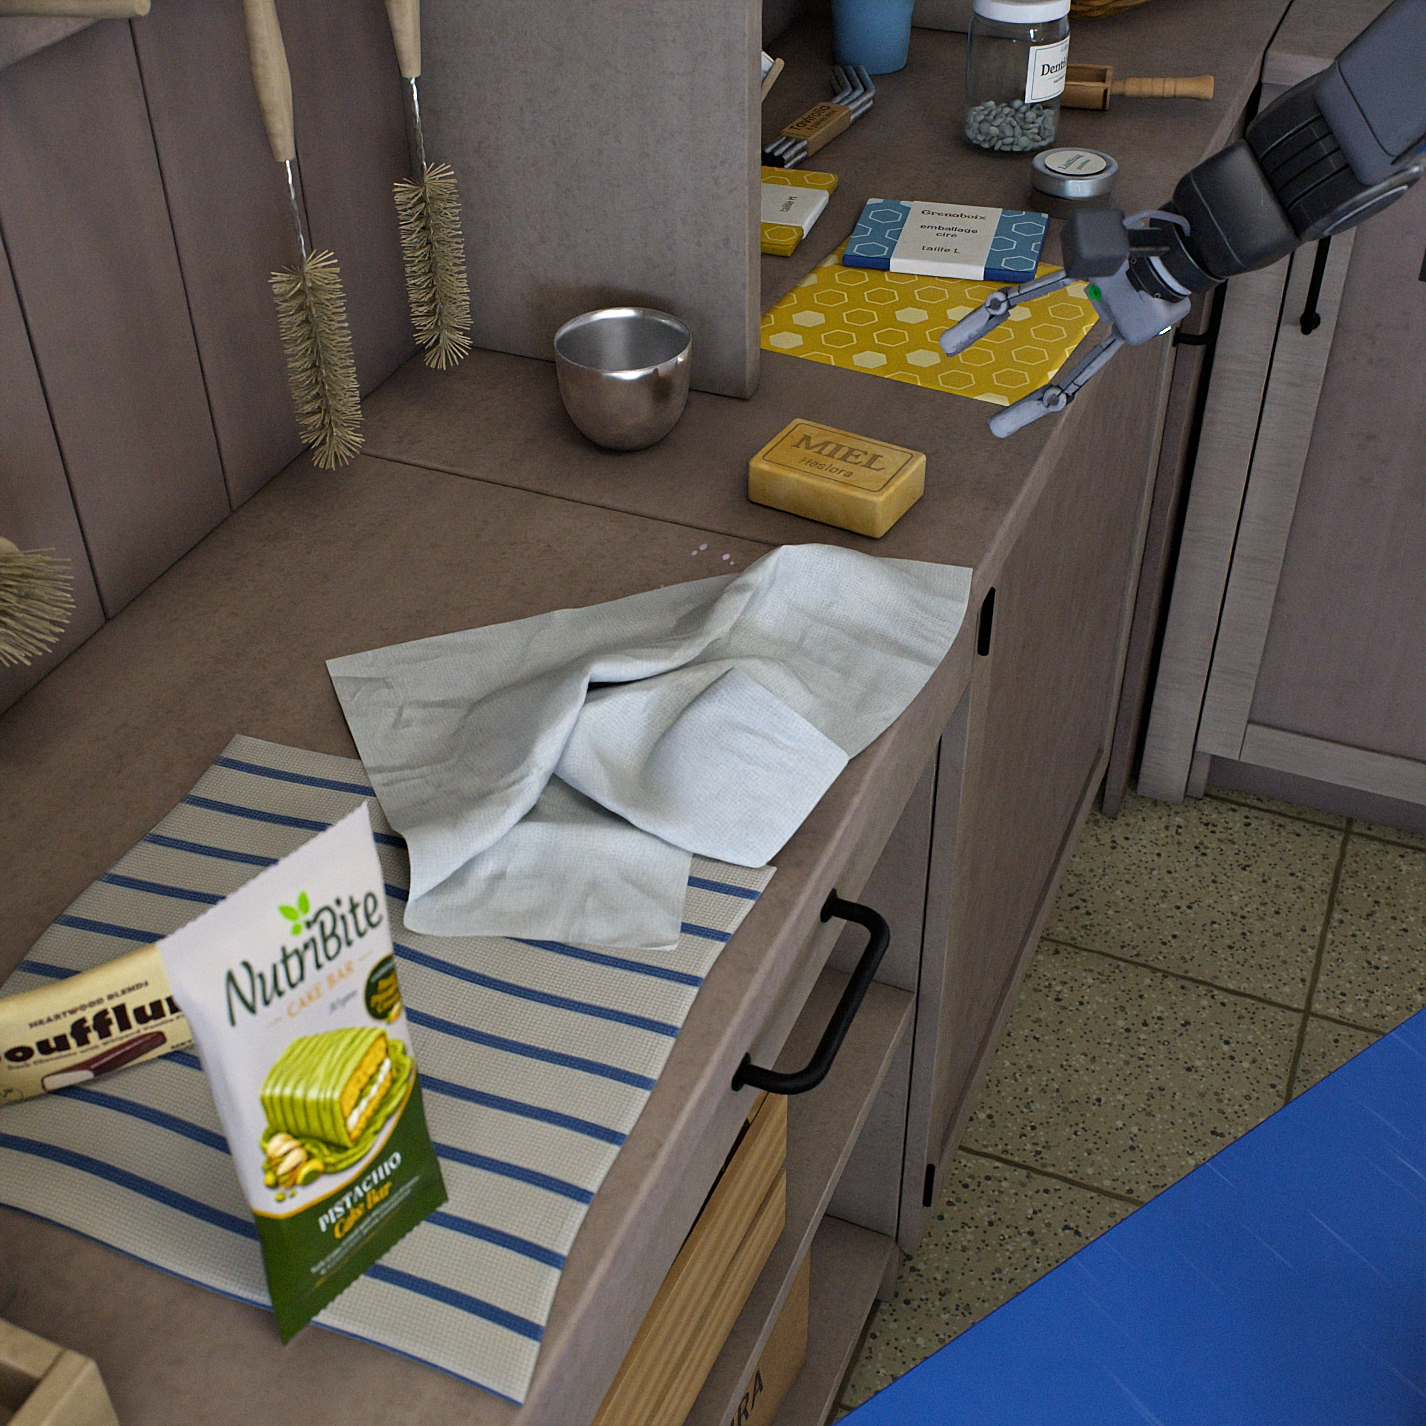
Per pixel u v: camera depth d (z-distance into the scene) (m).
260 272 1.000
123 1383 0.612
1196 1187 0.892
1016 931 1.733
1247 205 0.823
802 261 1.277
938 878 1.300
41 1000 0.669
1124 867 2.064
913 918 1.332
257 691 0.905
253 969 0.530
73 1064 0.691
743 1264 1.136
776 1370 1.391
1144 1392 0.808
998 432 0.951
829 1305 1.518
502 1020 0.734
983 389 1.131
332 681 0.908
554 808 0.829
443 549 1.002
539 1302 0.632
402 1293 0.636
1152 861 2.071
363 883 0.556
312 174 1.024
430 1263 0.646
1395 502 1.822
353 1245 0.619
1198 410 1.897
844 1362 1.479
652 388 1.035
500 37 1.044
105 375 0.902
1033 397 0.933
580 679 0.828
